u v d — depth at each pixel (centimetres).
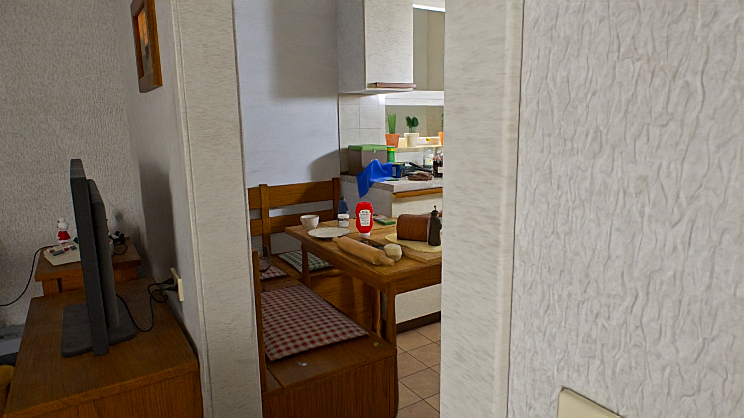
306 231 219.8
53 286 182.7
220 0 110.5
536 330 29.7
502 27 27.5
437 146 337.3
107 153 227.2
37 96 209.2
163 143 145.2
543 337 29.3
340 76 284.4
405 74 274.9
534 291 29.5
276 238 281.4
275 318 177.4
